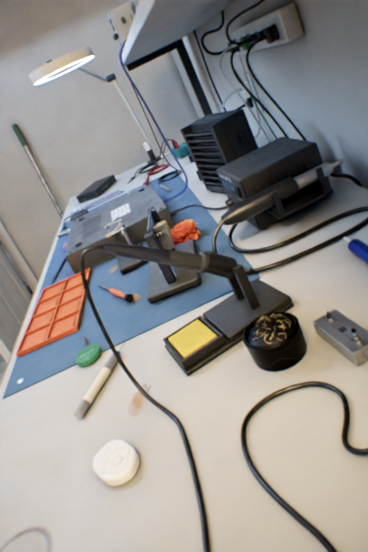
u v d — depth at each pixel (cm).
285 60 96.0
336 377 43.2
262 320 50.1
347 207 73.7
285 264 66.1
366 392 40.3
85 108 238.4
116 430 49.9
